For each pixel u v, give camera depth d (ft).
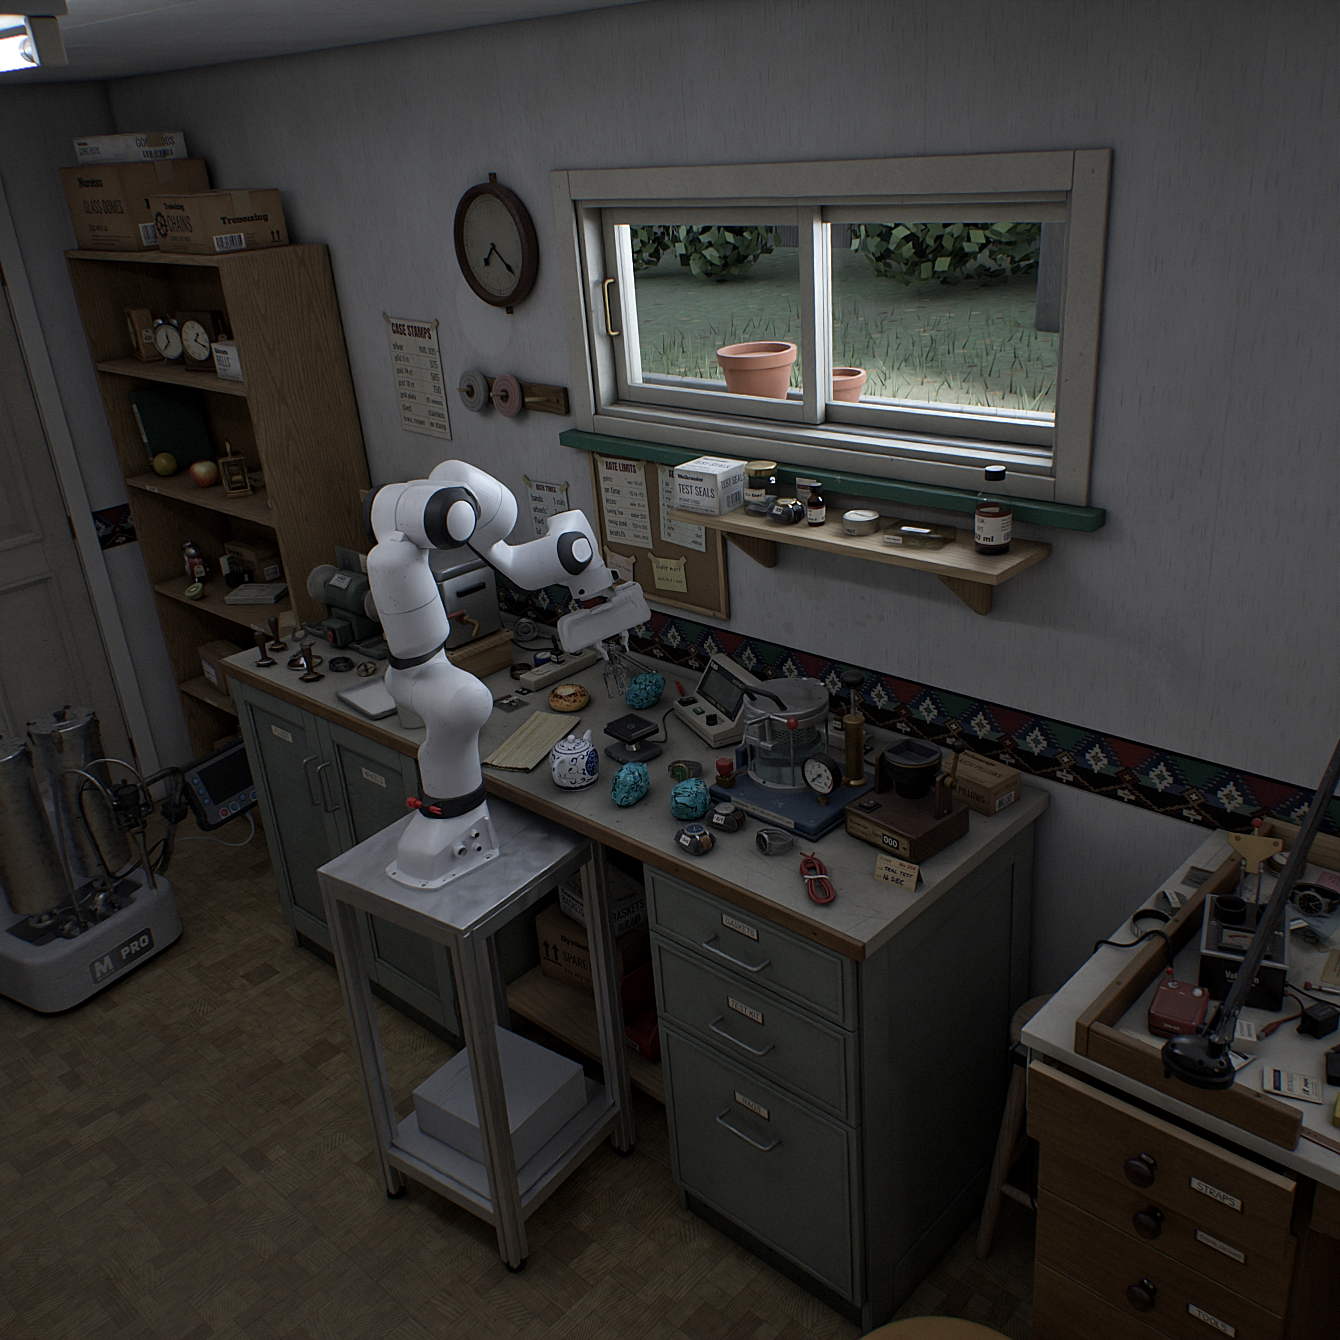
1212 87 5.881
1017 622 7.543
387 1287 8.357
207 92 11.478
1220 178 5.987
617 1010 8.749
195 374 11.661
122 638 13.971
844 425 8.241
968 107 6.698
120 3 5.719
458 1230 8.733
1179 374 6.418
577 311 9.141
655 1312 8.037
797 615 8.727
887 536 7.402
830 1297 7.941
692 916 7.448
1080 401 6.773
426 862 7.689
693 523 8.262
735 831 7.613
